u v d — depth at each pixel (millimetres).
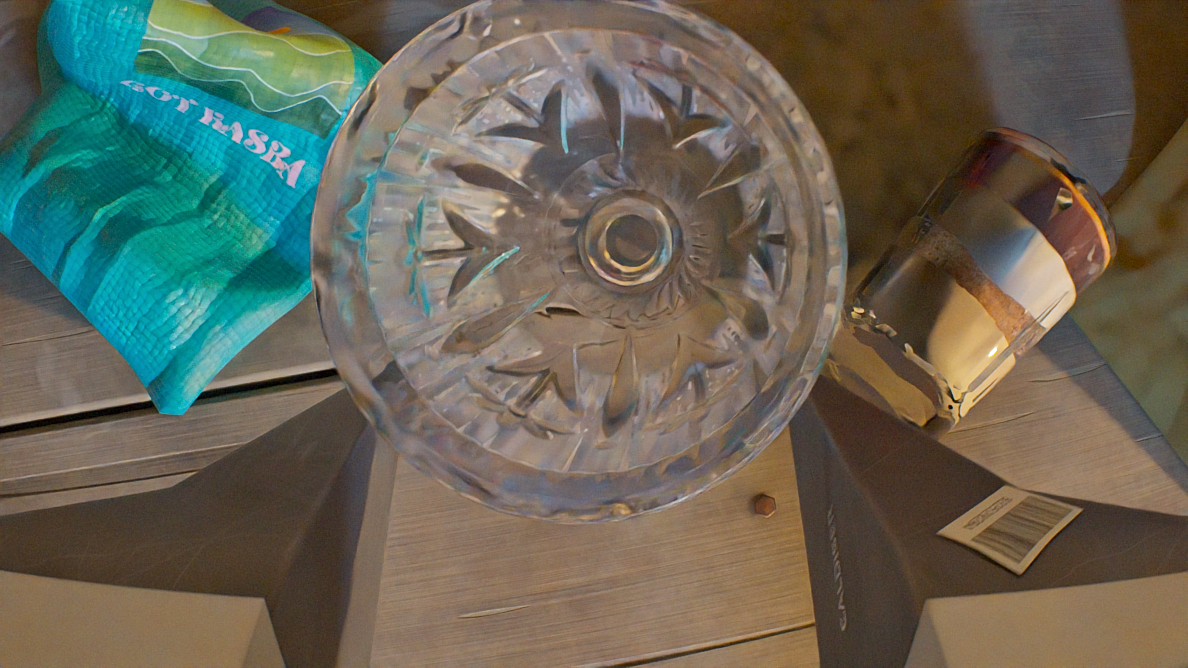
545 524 285
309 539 90
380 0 314
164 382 266
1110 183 312
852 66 315
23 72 306
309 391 289
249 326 278
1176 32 326
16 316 290
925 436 111
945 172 310
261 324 282
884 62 317
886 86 315
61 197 263
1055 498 94
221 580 81
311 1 314
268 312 282
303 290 292
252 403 288
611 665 277
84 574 80
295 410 288
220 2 289
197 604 75
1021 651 71
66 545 83
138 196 278
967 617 74
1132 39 324
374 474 118
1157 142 316
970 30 321
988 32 321
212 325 270
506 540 283
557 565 282
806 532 123
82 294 266
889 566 87
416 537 283
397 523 283
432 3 315
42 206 262
